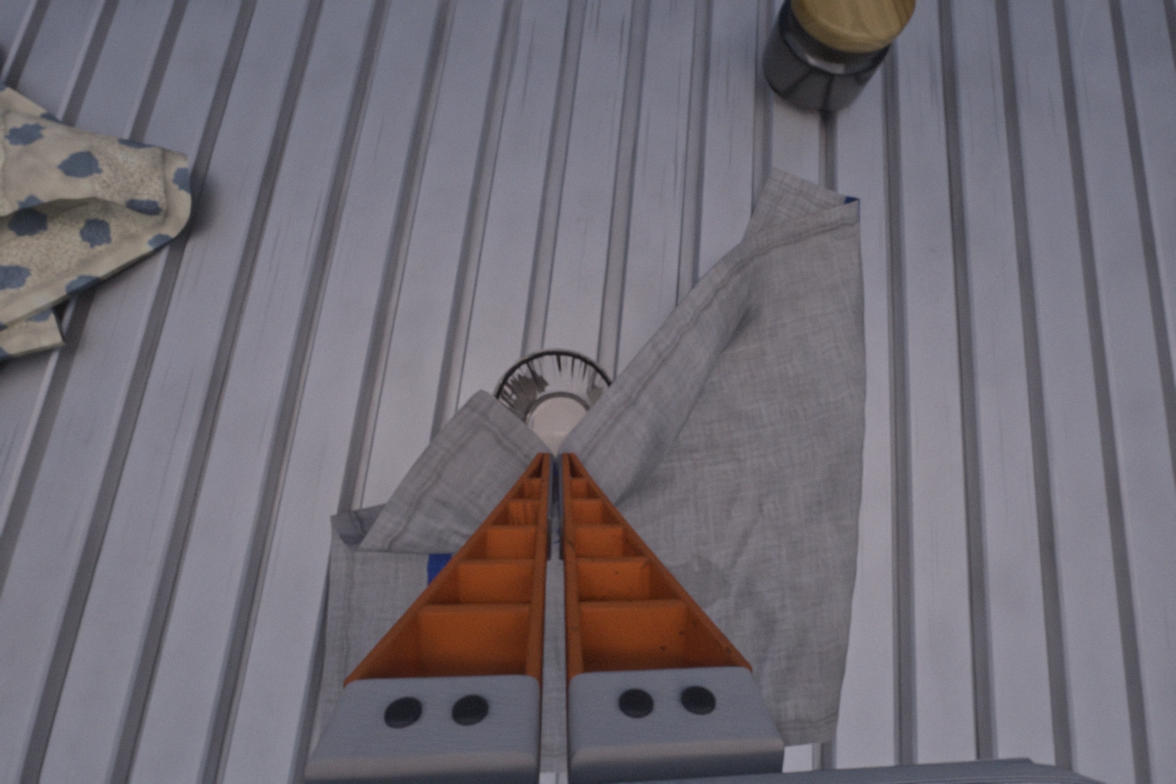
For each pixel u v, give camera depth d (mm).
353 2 311
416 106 298
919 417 275
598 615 91
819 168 304
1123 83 335
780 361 274
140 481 249
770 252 260
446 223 284
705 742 64
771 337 276
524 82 305
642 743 63
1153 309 303
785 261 267
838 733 242
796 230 265
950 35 332
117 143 251
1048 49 329
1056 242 301
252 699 233
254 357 264
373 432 261
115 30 299
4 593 236
